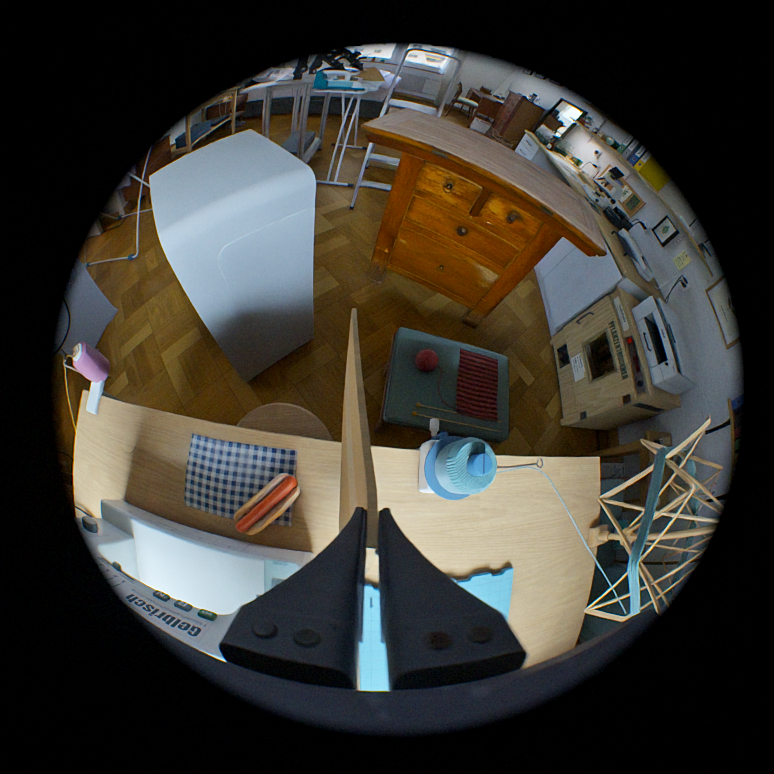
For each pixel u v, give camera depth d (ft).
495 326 5.247
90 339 2.803
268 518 1.211
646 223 3.811
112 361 3.144
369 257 5.029
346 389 0.897
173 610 0.431
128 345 3.328
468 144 2.505
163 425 1.264
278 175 1.498
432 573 0.184
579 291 4.563
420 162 2.563
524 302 5.730
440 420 3.084
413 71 8.568
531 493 1.707
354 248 5.021
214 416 3.512
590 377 4.247
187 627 0.385
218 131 5.917
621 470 4.398
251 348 3.066
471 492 1.147
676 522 2.838
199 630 0.403
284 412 2.372
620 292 3.528
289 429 2.343
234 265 1.837
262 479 1.350
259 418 2.297
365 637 1.145
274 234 1.875
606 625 1.561
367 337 4.485
